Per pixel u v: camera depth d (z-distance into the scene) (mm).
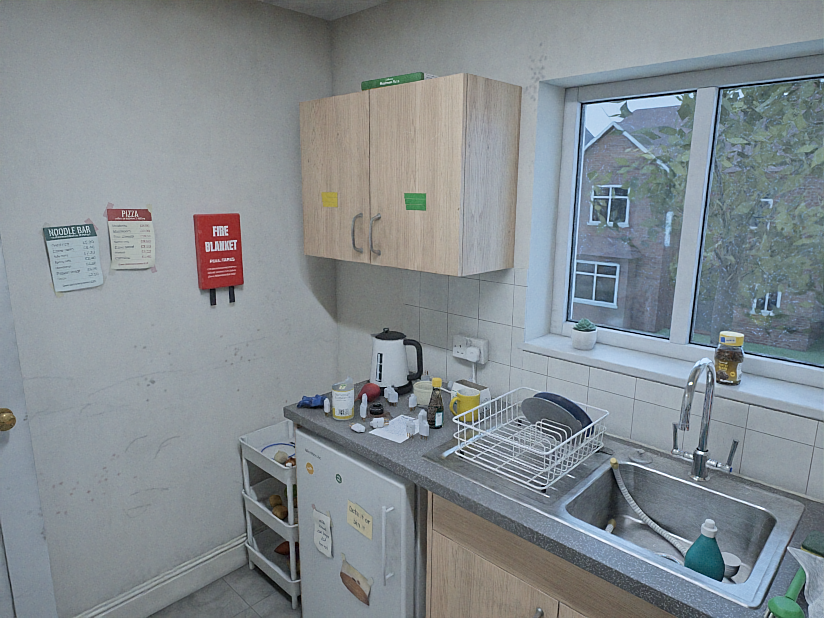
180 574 2254
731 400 1484
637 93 1706
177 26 1937
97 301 1884
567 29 1659
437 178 1699
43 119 1695
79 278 1824
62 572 1934
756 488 1427
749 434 1465
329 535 1871
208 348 2207
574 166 1896
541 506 1343
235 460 2377
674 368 1649
